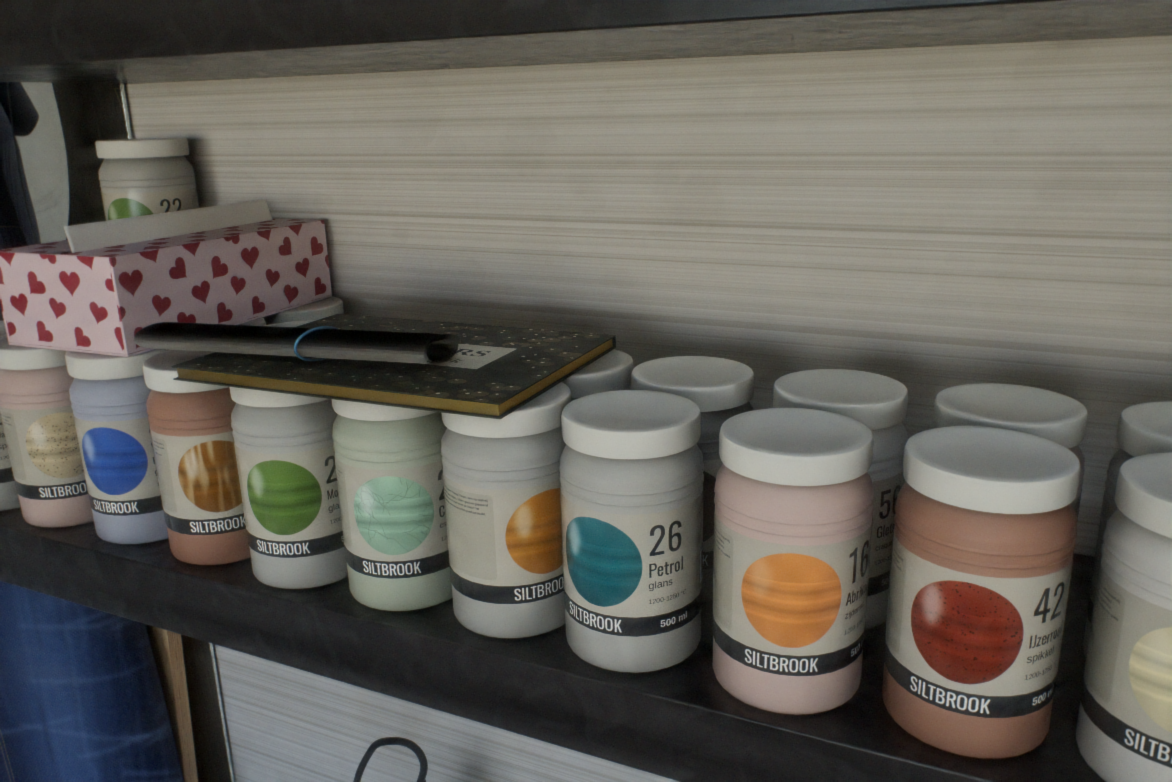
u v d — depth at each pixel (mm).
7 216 882
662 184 681
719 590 474
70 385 677
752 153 647
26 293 654
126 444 646
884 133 607
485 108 726
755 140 643
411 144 764
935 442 441
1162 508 372
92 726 955
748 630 459
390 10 442
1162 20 422
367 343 543
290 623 592
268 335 569
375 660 567
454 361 568
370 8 447
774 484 438
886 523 521
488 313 776
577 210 716
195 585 623
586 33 420
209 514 622
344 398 526
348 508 560
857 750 441
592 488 477
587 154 700
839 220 634
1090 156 561
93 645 943
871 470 506
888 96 600
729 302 683
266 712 1047
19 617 926
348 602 583
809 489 434
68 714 953
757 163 647
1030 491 392
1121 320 577
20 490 697
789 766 460
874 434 507
